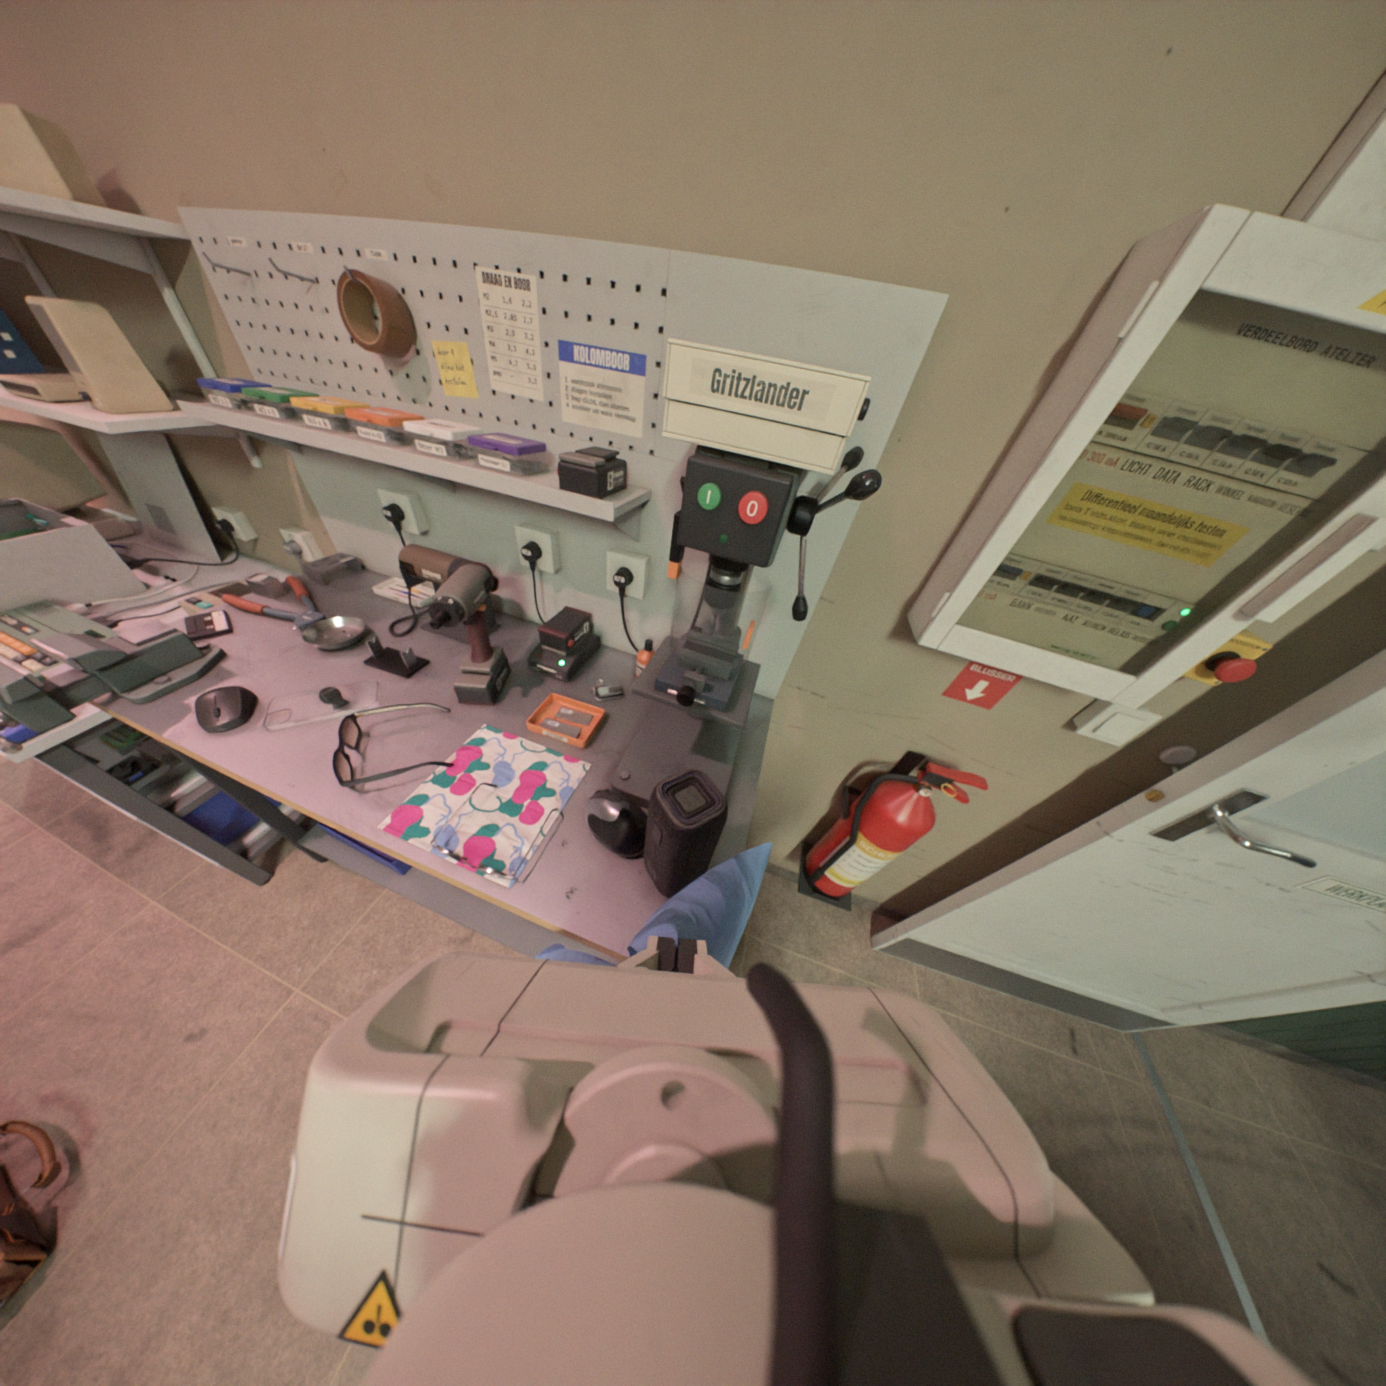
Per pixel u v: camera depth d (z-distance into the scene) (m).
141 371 0.637
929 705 0.750
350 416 0.592
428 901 1.014
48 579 0.808
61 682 0.519
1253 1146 0.966
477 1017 0.109
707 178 0.407
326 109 0.456
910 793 0.779
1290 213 0.297
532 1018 0.111
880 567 0.617
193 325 0.717
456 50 0.394
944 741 0.793
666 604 0.770
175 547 1.147
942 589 0.544
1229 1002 0.881
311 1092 0.077
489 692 0.674
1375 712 0.403
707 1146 0.080
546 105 0.405
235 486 0.987
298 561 1.028
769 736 0.950
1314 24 0.246
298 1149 0.075
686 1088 0.082
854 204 0.388
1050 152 0.328
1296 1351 0.703
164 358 0.790
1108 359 0.340
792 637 0.727
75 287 0.741
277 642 0.734
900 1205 0.071
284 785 0.521
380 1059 0.081
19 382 0.619
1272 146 0.285
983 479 0.503
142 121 0.516
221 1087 0.799
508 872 0.484
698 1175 0.077
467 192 0.474
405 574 0.755
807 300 0.432
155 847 1.129
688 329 0.484
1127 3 0.268
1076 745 0.702
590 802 0.530
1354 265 0.256
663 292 0.477
